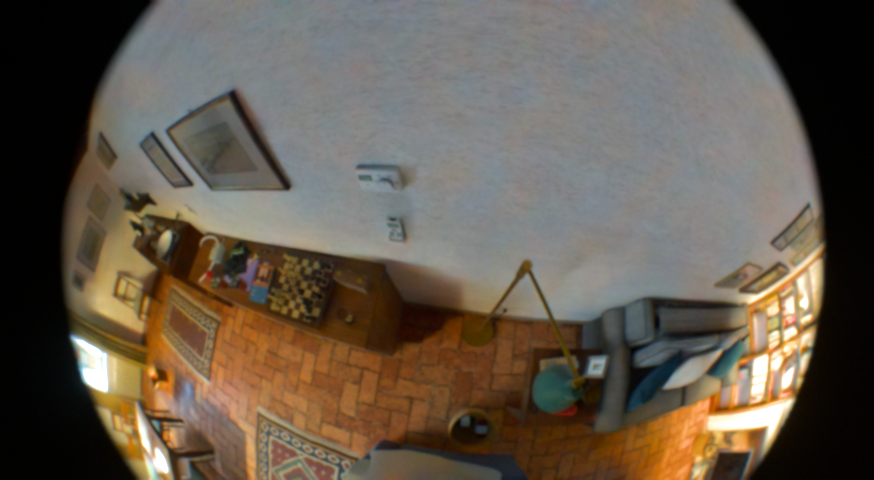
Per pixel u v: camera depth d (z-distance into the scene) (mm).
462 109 432
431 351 1757
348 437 1423
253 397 1486
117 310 939
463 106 426
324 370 1668
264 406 1464
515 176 572
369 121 483
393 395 1602
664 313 1022
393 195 717
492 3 230
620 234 678
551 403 598
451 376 1669
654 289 1012
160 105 305
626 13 164
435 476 905
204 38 194
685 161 357
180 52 185
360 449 1381
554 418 1035
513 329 1815
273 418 1418
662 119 305
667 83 234
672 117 288
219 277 1089
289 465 1217
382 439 1351
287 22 246
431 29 288
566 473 1208
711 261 652
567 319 1709
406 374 1677
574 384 519
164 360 1436
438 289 1441
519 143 481
